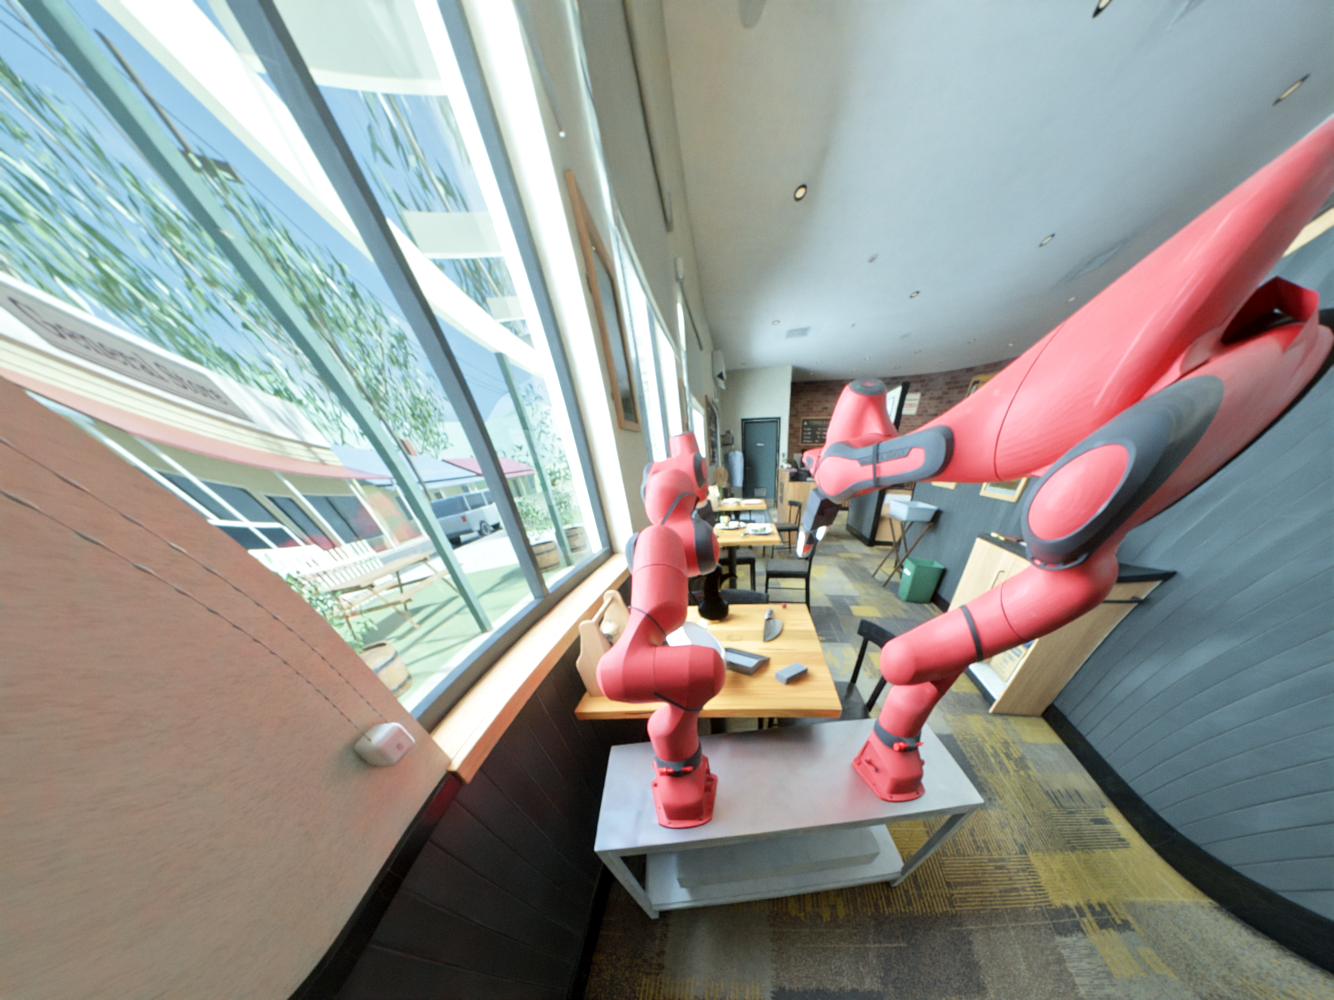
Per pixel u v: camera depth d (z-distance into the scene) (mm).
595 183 982
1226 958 942
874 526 4582
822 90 2179
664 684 554
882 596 3280
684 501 588
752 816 776
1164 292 241
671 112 2014
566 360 960
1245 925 1004
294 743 316
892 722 716
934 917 1155
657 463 739
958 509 2538
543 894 872
